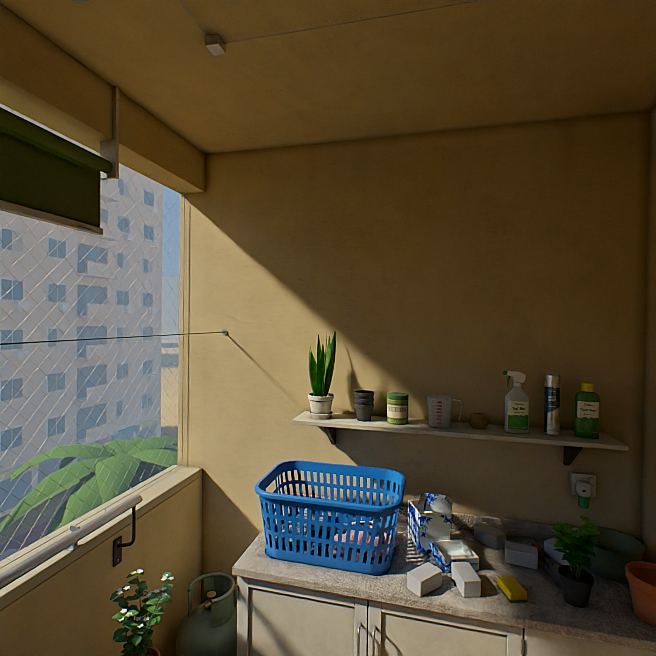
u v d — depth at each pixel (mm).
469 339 1868
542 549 1678
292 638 1540
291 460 1956
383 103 1655
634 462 1711
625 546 1622
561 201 1770
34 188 1304
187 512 2077
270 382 2108
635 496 1711
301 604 1530
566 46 1299
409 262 1931
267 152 2102
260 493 1598
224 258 2167
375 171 1967
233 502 2165
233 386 2160
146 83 1535
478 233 1855
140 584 1484
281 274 2089
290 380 2082
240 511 2156
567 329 1769
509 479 1831
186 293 2224
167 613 1930
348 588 1454
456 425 1812
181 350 2235
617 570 1500
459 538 1793
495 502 1846
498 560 1632
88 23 1224
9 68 1176
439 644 1408
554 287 1780
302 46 1315
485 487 1856
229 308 2162
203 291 2199
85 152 1433
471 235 1862
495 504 1846
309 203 2049
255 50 1338
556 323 1779
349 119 1791
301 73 1460
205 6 1152
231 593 1880
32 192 1298
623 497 1722
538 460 1801
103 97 1510
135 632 1360
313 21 1204
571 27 1215
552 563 1616
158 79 1508
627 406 1715
